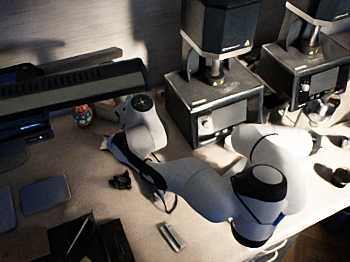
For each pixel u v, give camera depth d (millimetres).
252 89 1414
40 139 1371
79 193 1309
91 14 1339
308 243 2141
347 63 1614
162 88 1767
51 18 1278
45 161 1420
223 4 1060
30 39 1298
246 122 1494
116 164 1411
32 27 1269
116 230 1176
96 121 1590
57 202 1265
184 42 1358
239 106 1428
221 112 1399
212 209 730
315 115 1283
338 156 1448
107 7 1349
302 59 1580
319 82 1591
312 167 1405
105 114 1560
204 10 1100
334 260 2065
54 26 1305
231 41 1174
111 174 1374
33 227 1207
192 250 1151
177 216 1242
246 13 1114
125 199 1291
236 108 1426
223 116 1415
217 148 1476
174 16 1524
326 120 1289
